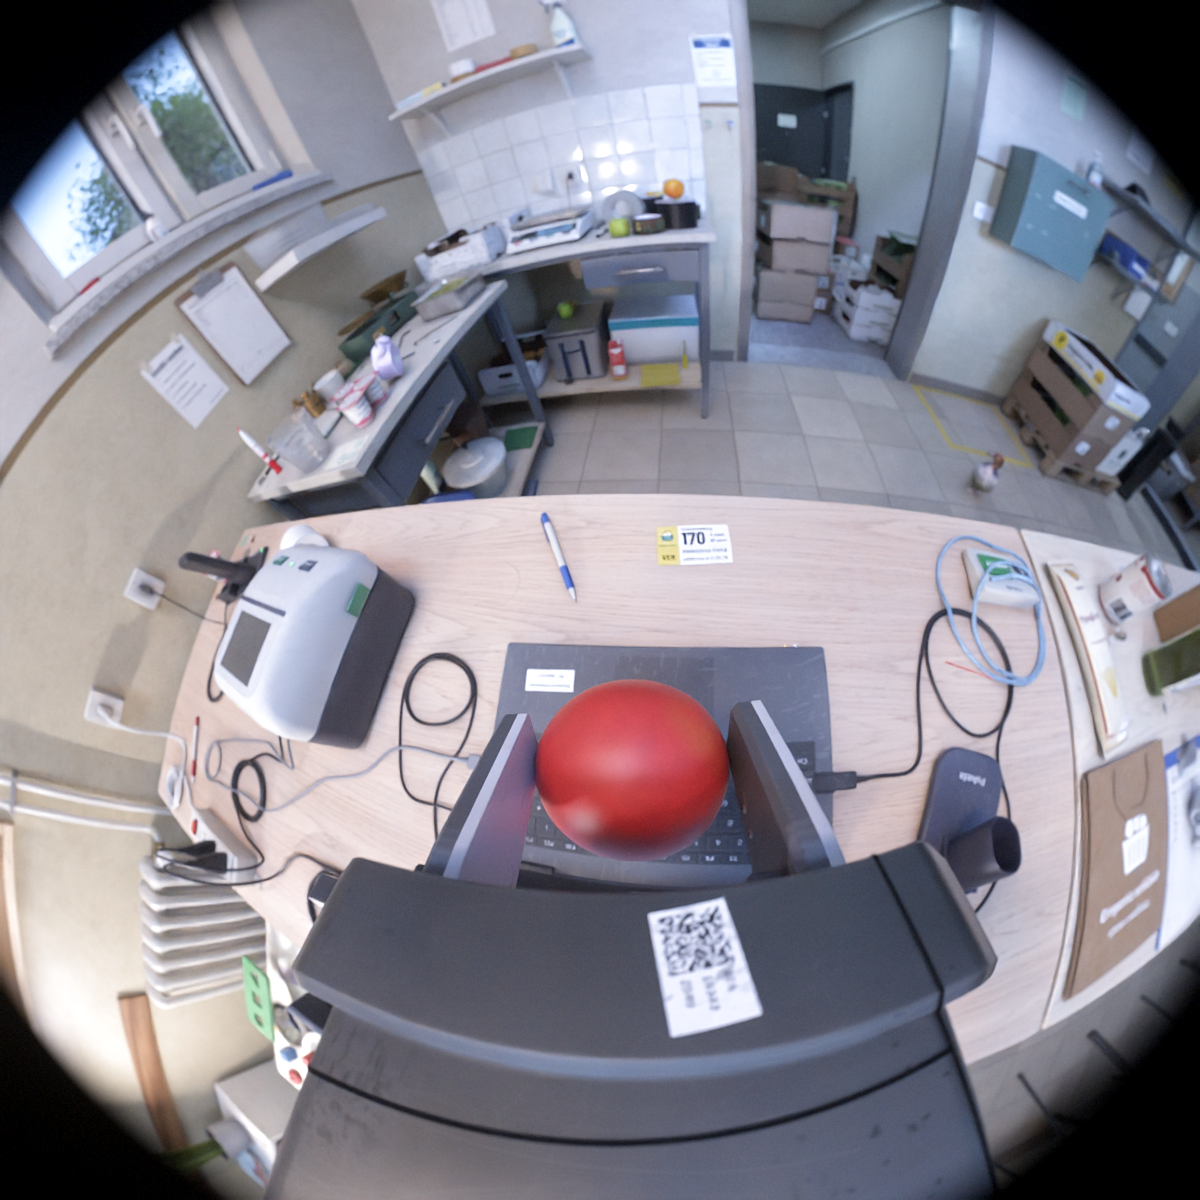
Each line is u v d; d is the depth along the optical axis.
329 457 0.618
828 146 1.822
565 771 0.087
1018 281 0.687
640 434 1.589
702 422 1.562
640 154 0.841
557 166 0.914
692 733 0.088
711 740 0.090
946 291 0.962
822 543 0.380
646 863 0.269
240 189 0.329
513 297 1.560
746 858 0.254
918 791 0.248
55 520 0.209
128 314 0.233
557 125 0.732
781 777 0.068
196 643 0.545
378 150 0.623
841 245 2.104
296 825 0.337
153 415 0.387
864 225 1.924
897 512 0.378
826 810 0.257
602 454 1.570
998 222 0.503
